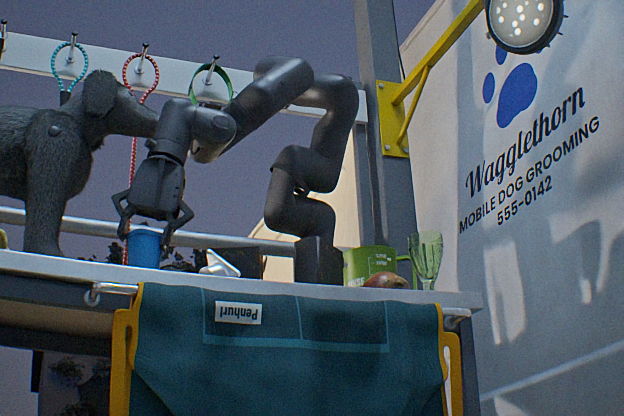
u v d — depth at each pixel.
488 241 1.861
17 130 1.412
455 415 1.240
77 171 1.456
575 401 1.406
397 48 2.241
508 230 1.785
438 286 2.050
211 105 1.867
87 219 1.752
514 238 1.752
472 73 2.195
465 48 2.282
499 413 1.643
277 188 1.732
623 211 1.409
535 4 1.519
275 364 1.171
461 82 2.251
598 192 1.493
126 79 1.851
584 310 1.463
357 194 2.019
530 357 1.601
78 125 1.464
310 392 1.159
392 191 1.983
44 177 1.345
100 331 1.508
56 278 1.201
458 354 1.304
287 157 1.739
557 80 1.747
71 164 1.412
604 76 1.567
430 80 2.477
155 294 1.174
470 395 1.364
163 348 1.136
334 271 1.508
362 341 1.257
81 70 1.867
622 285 1.370
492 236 1.849
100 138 1.632
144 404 1.109
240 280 1.309
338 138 1.788
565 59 1.735
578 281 1.500
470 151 2.085
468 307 1.440
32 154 1.377
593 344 1.413
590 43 1.648
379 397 1.224
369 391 1.228
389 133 2.066
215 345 1.173
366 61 2.219
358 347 1.251
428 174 2.307
